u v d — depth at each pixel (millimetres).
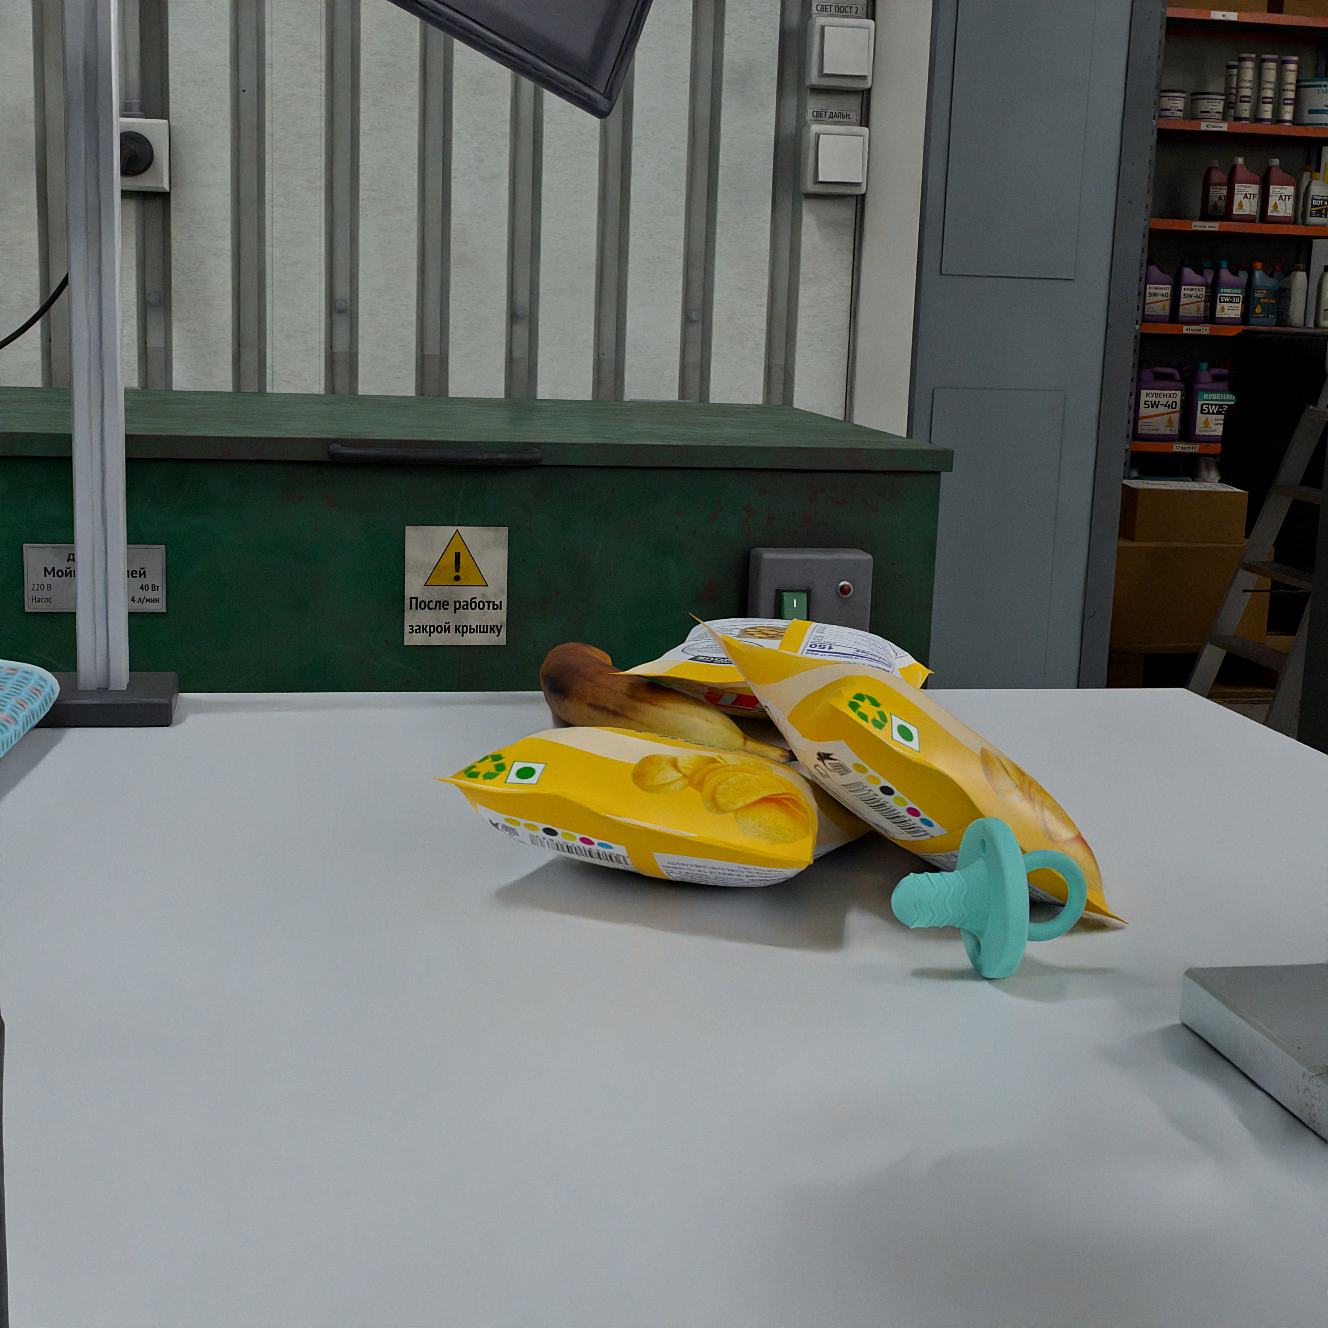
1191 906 631
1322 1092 456
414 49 2109
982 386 2464
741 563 1674
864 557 1653
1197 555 5138
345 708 871
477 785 599
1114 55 2412
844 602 1657
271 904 600
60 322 2109
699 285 2235
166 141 2037
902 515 1693
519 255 2190
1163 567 5122
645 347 2222
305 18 2080
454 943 571
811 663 642
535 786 596
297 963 550
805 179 2190
